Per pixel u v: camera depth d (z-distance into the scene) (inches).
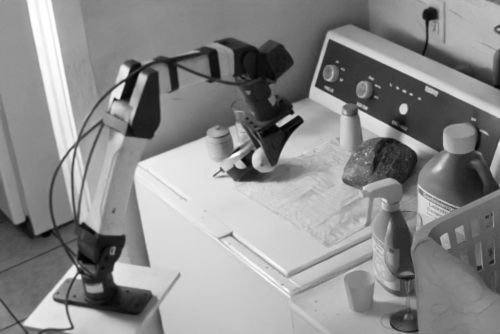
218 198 90.10
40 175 146.05
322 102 105.02
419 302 68.66
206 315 95.54
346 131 94.93
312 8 104.90
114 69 92.87
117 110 72.02
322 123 101.13
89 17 88.61
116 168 72.57
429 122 94.31
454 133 75.50
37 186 146.54
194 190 91.36
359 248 83.60
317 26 106.46
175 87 73.07
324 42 104.54
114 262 75.12
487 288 62.54
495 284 74.85
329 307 77.34
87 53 89.47
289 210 88.03
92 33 89.57
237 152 90.20
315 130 99.97
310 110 103.56
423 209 79.83
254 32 101.52
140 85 70.49
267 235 85.07
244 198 89.97
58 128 93.89
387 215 75.27
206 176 93.33
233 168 91.14
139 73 72.27
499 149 88.63
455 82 93.22
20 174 143.75
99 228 73.58
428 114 94.38
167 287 78.56
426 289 66.04
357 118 94.57
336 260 82.31
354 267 82.56
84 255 76.40
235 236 85.49
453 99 92.16
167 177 93.43
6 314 136.52
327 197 89.58
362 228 85.48
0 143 139.24
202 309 95.74
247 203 89.27
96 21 89.27
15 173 143.49
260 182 92.02
